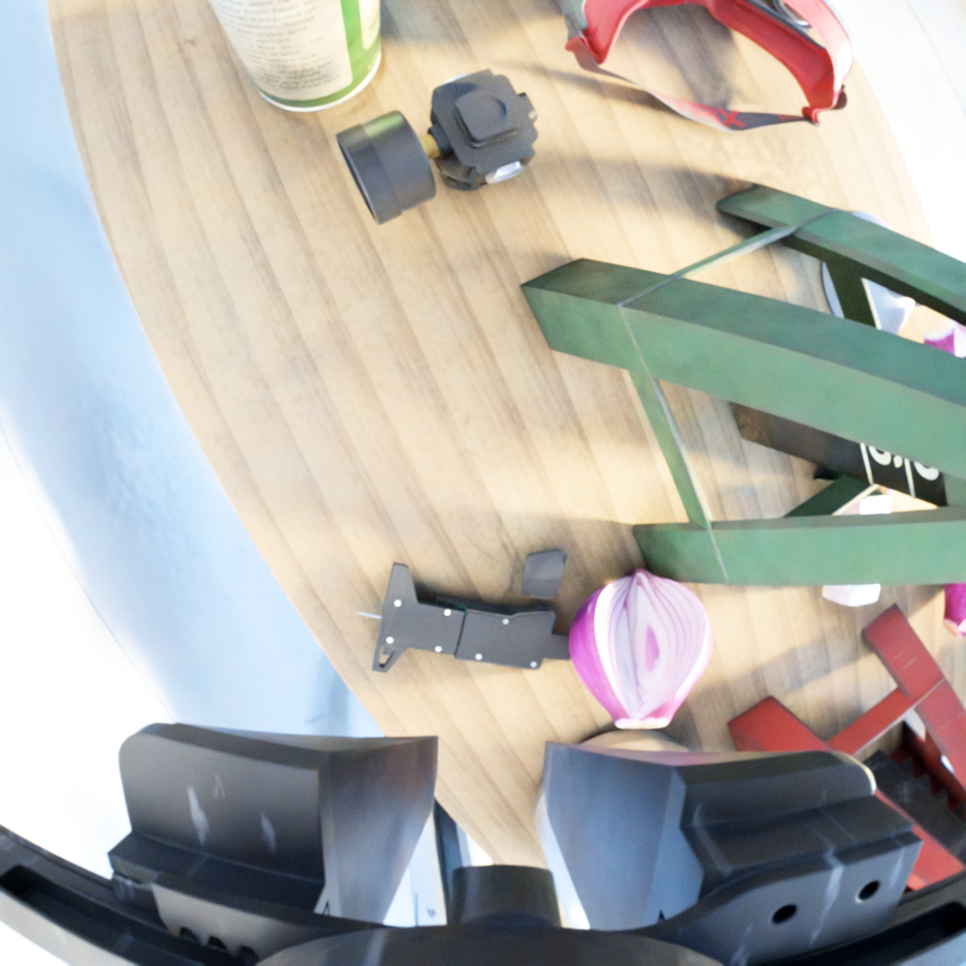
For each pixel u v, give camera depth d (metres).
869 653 0.373
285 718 0.505
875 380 0.134
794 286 0.311
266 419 0.277
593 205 0.285
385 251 0.273
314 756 0.064
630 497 0.315
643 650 0.281
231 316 0.265
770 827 0.058
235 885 0.054
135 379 0.531
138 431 0.497
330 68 0.211
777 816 0.060
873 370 0.135
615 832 0.081
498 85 0.195
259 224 0.260
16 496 0.284
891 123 0.999
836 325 0.158
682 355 0.204
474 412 0.294
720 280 0.303
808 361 0.153
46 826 0.175
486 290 0.284
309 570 0.293
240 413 0.274
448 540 0.302
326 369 0.278
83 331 0.451
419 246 0.275
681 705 0.347
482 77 0.201
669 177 0.289
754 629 0.346
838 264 0.250
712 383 0.197
